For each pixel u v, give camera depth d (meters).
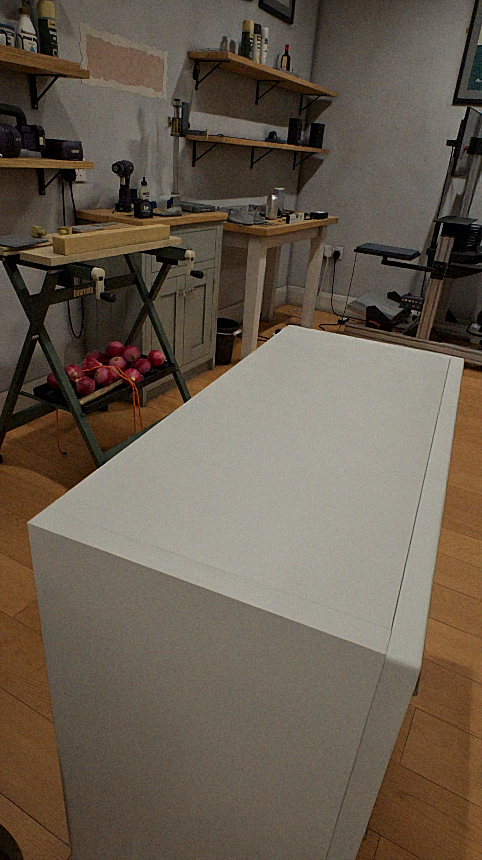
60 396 1.787
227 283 3.492
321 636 0.405
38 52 1.702
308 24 3.449
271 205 2.988
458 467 2.203
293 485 0.576
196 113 2.720
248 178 3.346
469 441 2.422
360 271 4.020
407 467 0.630
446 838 0.981
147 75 2.351
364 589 0.445
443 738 1.152
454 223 3.060
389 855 0.949
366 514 0.540
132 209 2.309
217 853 0.598
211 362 2.926
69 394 1.650
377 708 0.411
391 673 0.391
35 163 1.767
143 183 2.446
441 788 1.059
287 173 3.790
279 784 0.501
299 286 4.294
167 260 1.903
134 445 0.624
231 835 0.571
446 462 0.648
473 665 1.328
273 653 0.432
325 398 0.790
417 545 0.502
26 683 1.187
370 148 3.674
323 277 4.137
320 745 0.456
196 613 0.448
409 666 0.383
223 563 0.459
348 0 3.414
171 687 0.504
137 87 2.320
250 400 0.762
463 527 1.837
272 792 0.511
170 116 2.557
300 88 3.341
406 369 0.930
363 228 3.894
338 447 0.660
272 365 0.895
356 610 0.424
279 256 3.682
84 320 2.430
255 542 0.487
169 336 2.497
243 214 2.744
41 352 2.275
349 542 0.498
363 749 0.436
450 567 1.647
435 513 0.551
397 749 1.122
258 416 0.719
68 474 1.928
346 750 0.446
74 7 1.944
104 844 0.702
